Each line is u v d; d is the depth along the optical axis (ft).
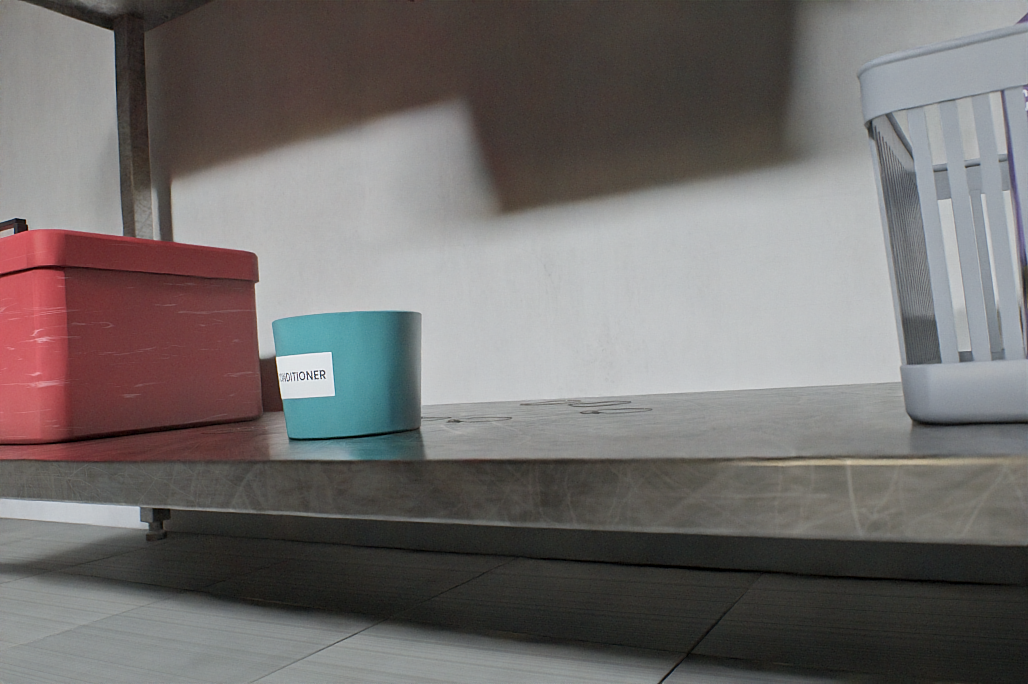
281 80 4.053
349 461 1.325
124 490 1.639
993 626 2.109
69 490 1.743
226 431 2.429
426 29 3.585
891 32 2.618
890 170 1.387
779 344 2.824
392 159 3.694
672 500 1.040
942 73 1.135
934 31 2.552
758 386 2.864
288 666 2.223
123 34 4.293
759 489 0.983
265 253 4.127
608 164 3.146
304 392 1.815
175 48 4.480
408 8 3.635
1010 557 2.434
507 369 3.396
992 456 0.857
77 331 2.454
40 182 5.208
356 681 2.080
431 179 3.582
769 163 2.831
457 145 3.509
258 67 4.137
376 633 2.466
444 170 3.546
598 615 2.491
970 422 1.154
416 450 1.401
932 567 2.547
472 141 3.468
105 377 2.527
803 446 1.059
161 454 1.703
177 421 2.754
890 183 1.357
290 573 3.325
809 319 2.771
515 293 3.371
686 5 2.974
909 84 1.159
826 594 2.517
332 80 3.876
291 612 2.752
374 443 1.611
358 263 3.807
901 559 2.594
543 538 3.276
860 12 2.666
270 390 4.123
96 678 2.210
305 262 3.983
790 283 2.802
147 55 4.612
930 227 1.158
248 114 4.179
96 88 4.874
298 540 3.988
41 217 5.205
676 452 1.100
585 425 1.686
